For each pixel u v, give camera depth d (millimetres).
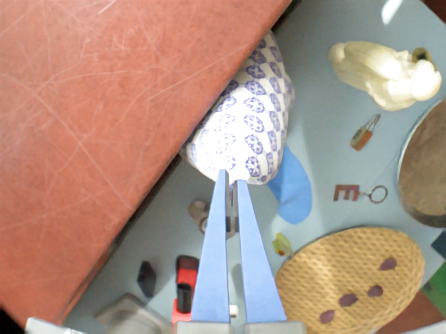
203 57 216
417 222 501
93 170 199
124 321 382
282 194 470
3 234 178
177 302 317
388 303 519
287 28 490
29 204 186
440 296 855
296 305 484
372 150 514
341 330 496
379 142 516
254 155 182
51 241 188
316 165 497
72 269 191
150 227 446
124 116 205
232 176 155
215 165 185
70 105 197
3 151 183
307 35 495
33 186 188
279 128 246
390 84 336
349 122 507
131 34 207
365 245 508
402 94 327
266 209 482
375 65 351
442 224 516
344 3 506
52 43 195
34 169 189
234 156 169
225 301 92
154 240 447
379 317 508
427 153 528
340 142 504
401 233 495
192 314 85
